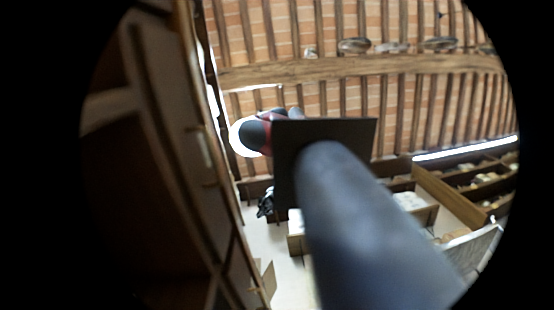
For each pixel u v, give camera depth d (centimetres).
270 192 109.0
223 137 210.3
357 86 268.4
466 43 254.2
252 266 58.5
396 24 241.4
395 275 13.5
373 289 13.3
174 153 29.0
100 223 29.8
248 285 53.4
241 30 225.0
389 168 252.4
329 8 226.7
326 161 32.5
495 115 316.3
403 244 15.9
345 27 237.4
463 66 236.6
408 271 13.5
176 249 33.7
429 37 251.8
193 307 30.9
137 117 24.2
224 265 43.2
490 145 242.3
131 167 26.7
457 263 103.1
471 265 109.5
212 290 35.2
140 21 23.8
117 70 21.5
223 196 47.0
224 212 45.7
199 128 32.6
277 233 189.5
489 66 239.5
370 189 24.2
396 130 299.9
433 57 228.4
